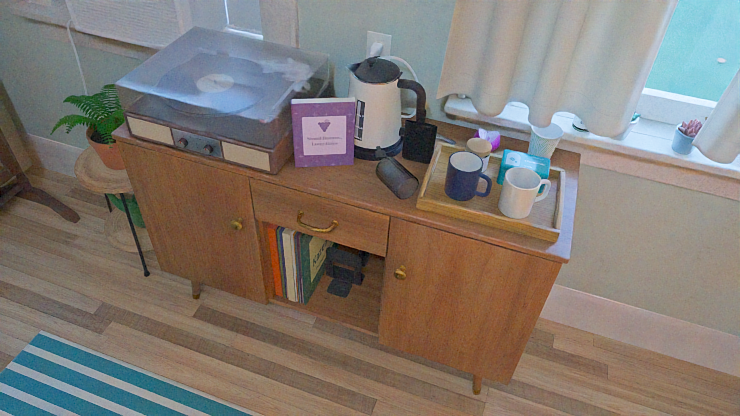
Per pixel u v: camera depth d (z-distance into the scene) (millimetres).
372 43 1486
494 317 1392
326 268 1797
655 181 1471
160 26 1547
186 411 1647
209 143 1324
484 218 1231
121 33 1620
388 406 1691
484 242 1234
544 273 1230
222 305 1944
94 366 1743
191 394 1688
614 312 1824
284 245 1561
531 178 1243
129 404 1655
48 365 1739
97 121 1758
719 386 1792
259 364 1779
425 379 1764
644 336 1848
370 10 1431
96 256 2086
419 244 1310
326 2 1459
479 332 1454
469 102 1469
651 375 1811
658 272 1668
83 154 1872
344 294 1767
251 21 1689
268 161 1295
